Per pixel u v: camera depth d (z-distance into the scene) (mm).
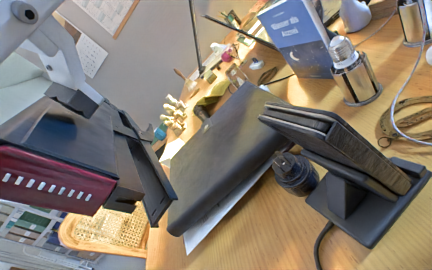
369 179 157
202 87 1039
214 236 351
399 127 232
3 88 3285
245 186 331
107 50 1491
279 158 273
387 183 163
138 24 1375
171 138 907
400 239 180
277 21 340
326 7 513
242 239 305
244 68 742
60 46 80
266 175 346
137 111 1852
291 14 305
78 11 1326
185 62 1547
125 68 1582
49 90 96
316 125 125
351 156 132
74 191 71
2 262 2768
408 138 215
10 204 1846
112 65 1566
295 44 357
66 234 781
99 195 76
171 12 1327
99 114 147
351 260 196
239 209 345
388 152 228
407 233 179
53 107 104
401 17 267
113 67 1577
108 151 97
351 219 206
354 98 290
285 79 485
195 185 366
